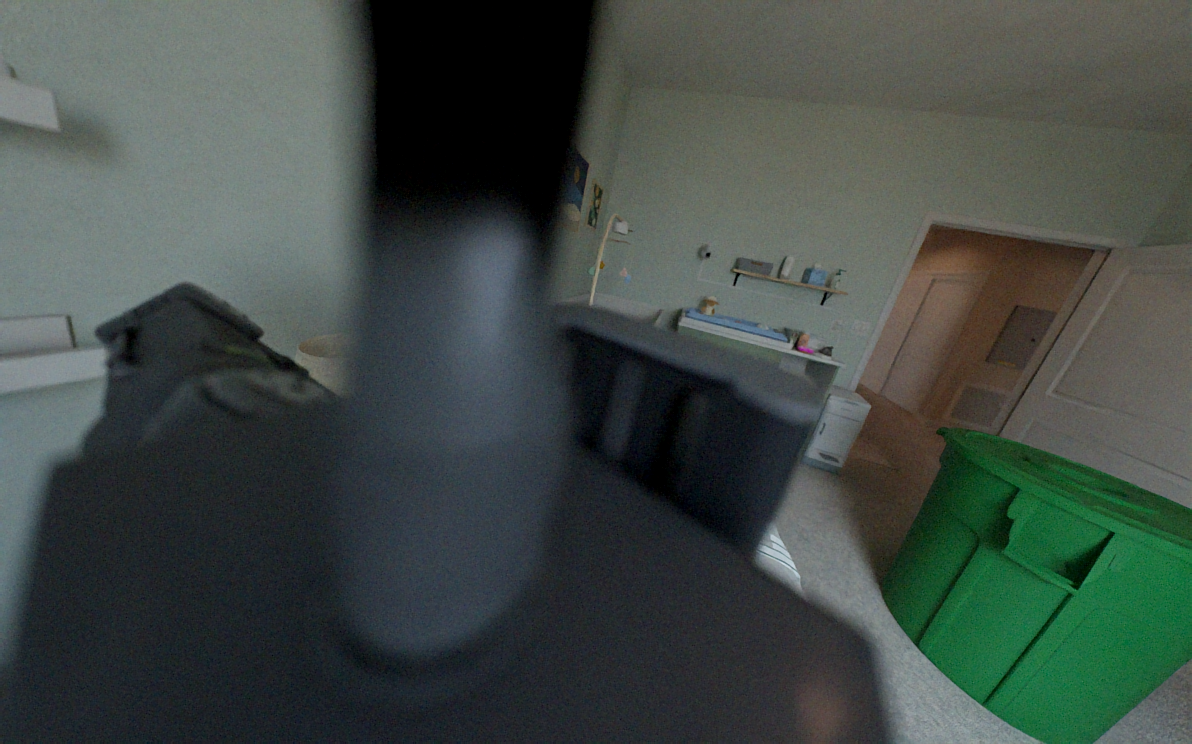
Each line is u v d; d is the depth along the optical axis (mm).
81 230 445
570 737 71
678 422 174
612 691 80
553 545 116
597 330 214
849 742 81
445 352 56
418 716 70
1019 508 1016
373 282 53
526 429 69
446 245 51
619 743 72
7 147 384
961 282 4195
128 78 449
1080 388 2010
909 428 3821
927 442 3490
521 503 72
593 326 216
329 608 83
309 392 227
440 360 56
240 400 184
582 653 87
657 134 2666
